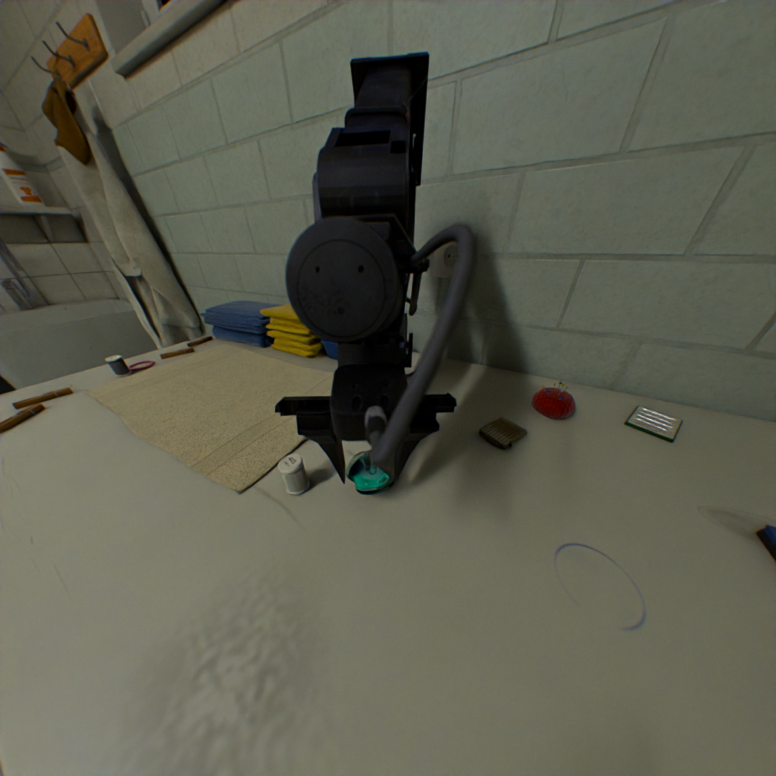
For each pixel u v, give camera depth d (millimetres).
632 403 432
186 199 836
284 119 554
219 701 159
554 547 234
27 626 192
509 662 171
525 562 224
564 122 360
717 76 288
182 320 1134
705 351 398
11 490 300
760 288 343
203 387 496
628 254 390
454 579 214
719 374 402
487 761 139
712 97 295
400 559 228
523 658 173
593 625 187
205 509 274
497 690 161
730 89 288
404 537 244
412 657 174
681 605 196
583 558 226
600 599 200
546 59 342
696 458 324
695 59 290
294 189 621
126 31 706
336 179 163
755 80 278
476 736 146
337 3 422
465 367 564
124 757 142
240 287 914
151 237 974
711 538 239
